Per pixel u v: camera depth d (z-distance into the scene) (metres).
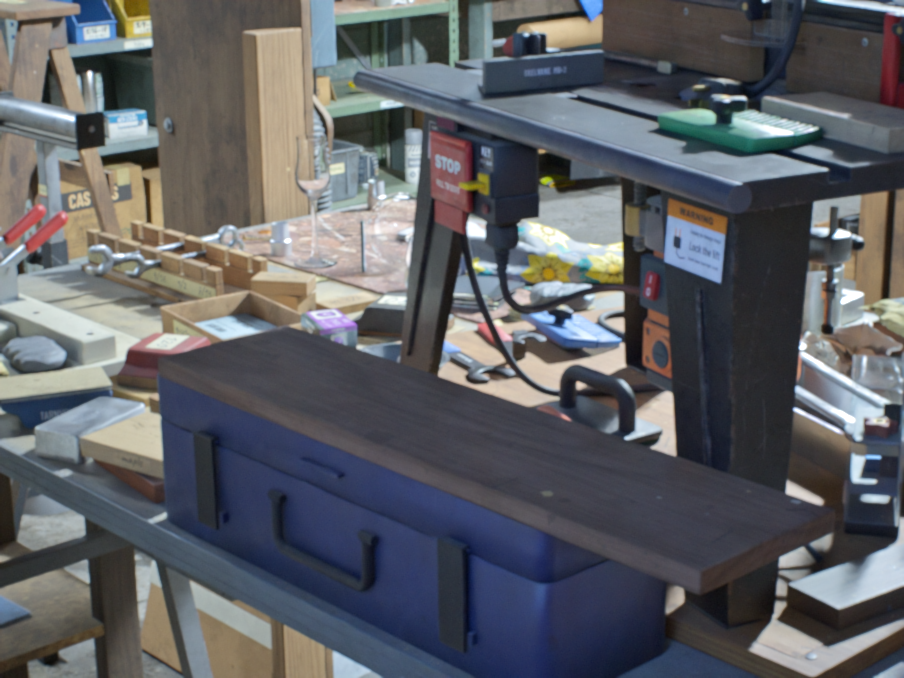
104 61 5.996
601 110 1.474
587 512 1.187
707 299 1.307
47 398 1.820
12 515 3.008
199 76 2.936
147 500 1.633
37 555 2.483
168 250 2.371
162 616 3.255
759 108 1.474
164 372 1.525
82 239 5.594
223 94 2.895
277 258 2.470
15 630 2.693
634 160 1.291
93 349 1.963
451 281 1.784
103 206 3.789
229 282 2.320
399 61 6.792
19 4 3.611
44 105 3.250
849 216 4.678
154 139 5.651
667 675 1.296
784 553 1.155
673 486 1.229
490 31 6.420
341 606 1.404
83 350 1.955
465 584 1.269
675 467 1.264
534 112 1.469
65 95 3.674
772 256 1.290
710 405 1.315
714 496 1.211
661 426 1.750
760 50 1.593
